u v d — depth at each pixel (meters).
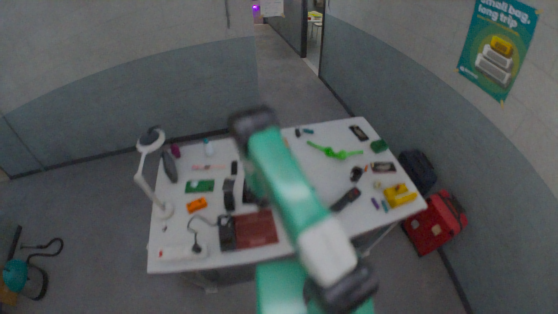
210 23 1.666
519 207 0.672
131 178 2.138
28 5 0.922
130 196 1.966
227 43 1.835
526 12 0.427
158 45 1.683
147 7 1.415
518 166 0.687
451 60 1.059
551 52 0.371
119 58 1.648
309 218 0.368
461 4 0.816
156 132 0.936
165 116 2.234
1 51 1.024
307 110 2.838
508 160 0.757
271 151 0.423
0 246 1.113
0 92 1.277
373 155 1.140
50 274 1.246
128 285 1.327
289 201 0.381
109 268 1.409
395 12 1.435
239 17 1.683
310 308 0.380
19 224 1.573
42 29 1.144
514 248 0.668
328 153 1.159
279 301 0.431
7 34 0.963
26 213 1.706
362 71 2.219
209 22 1.657
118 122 2.122
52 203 1.855
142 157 0.811
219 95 2.211
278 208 0.404
